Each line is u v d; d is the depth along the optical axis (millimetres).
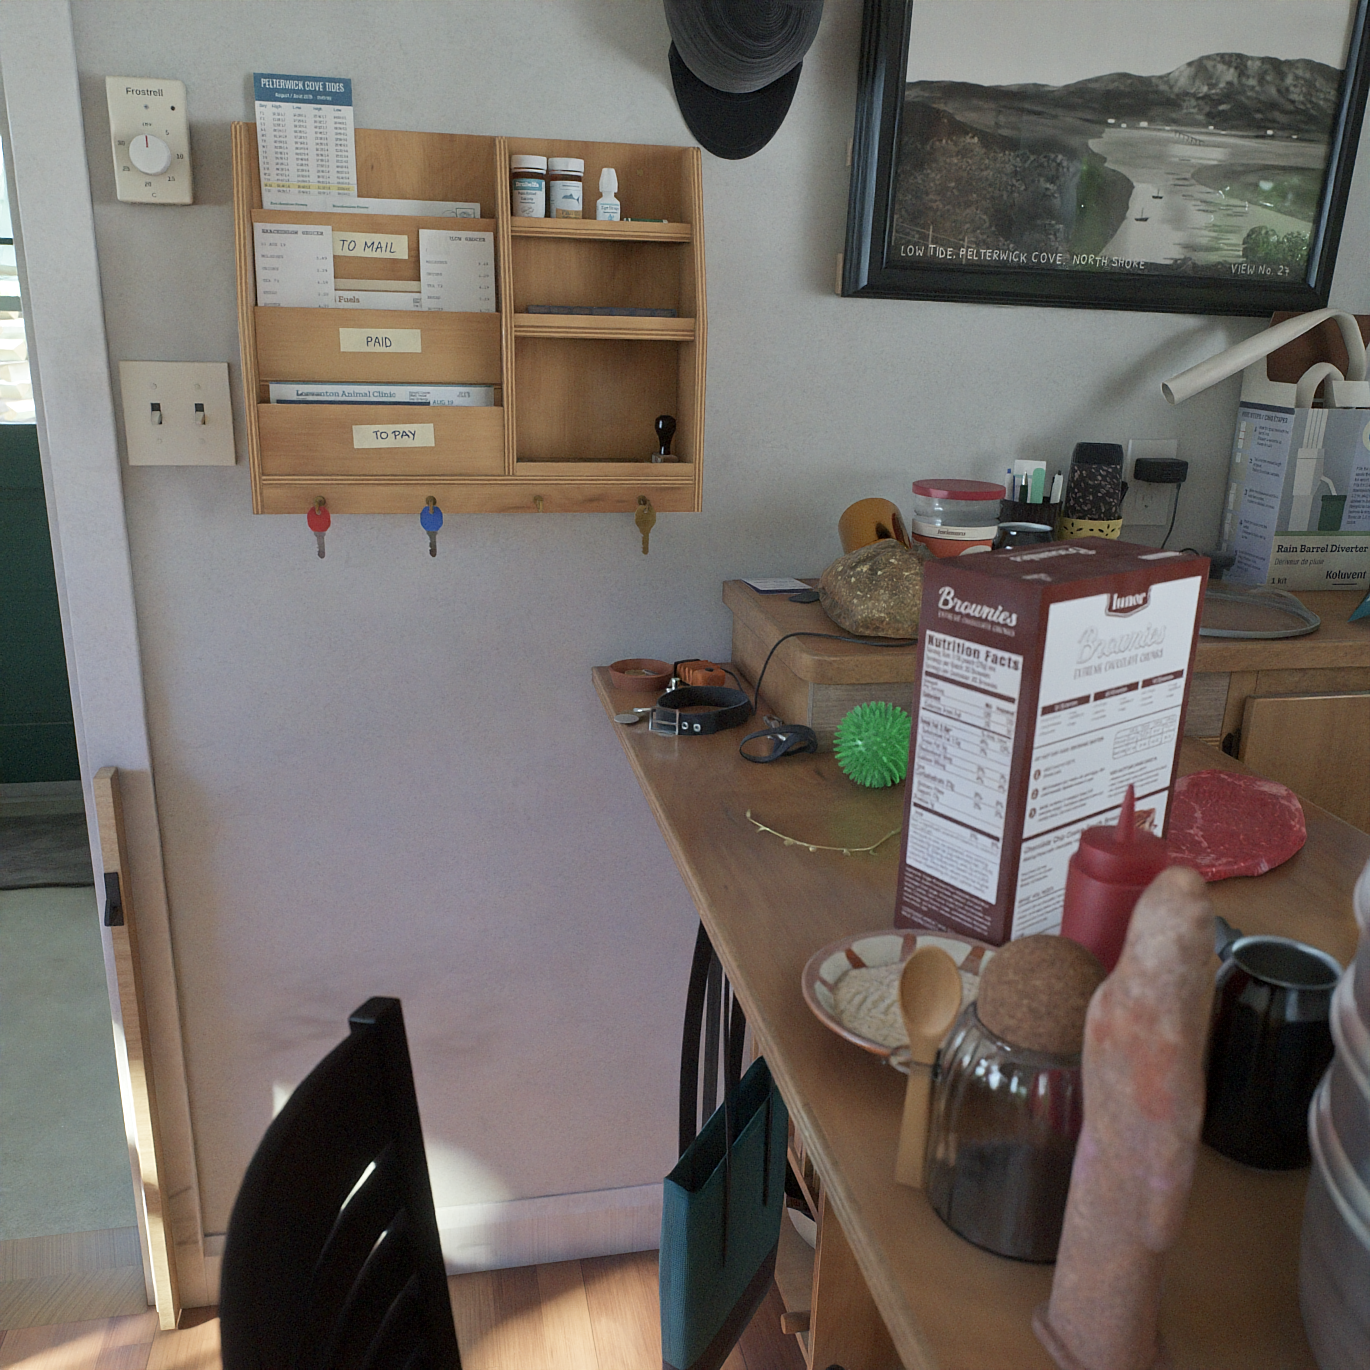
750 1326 1761
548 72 1395
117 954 1537
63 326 1359
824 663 1276
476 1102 1774
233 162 1297
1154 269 1559
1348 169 1553
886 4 1390
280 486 1358
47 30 1275
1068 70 1462
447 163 1397
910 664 1292
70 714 3453
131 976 1549
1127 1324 539
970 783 872
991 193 1488
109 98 1297
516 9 1370
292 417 1342
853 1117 732
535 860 1680
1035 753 840
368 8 1341
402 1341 758
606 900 1720
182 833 1570
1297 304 1596
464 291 1397
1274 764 1425
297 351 1357
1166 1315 594
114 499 1422
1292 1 1491
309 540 1495
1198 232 1556
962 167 1472
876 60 1410
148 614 1483
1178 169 1526
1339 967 677
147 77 1303
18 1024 2423
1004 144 1474
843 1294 1556
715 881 1025
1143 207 1531
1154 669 905
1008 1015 609
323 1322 650
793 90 1447
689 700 1461
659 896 1735
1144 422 1669
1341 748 1437
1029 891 879
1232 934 867
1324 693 1420
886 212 1457
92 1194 1977
